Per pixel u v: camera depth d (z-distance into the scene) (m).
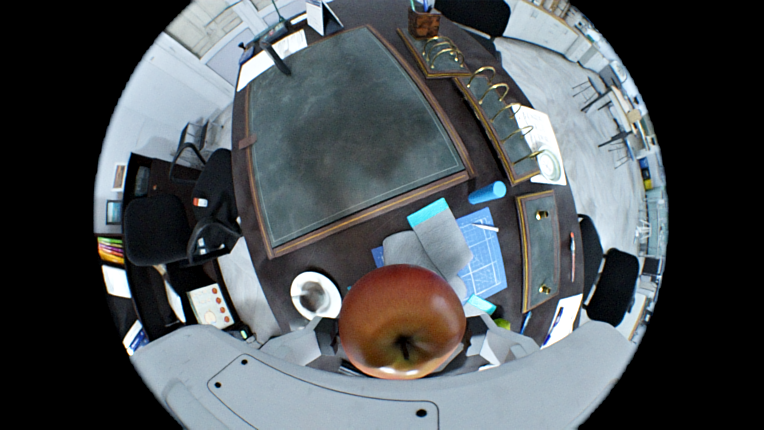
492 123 0.276
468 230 0.310
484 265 0.304
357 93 0.324
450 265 0.289
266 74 0.358
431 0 0.781
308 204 0.324
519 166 0.269
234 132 0.374
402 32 0.322
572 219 0.282
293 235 0.326
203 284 1.070
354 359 0.066
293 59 0.350
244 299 1.165
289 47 0.374
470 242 0.309
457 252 0.303
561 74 0.919
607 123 0.789
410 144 0.311
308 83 0.338
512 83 0.306
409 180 0.309
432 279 0.076
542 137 0.297
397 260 0.310
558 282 0.267
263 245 0.349
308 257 0.338
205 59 0.536
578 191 0.926
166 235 0.409
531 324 0.285
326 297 0.327
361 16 0.357
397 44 0.338
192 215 0.993
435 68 0.309
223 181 0.659
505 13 0.321
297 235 0.325
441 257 0.303
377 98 0.320
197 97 0.852
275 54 0.254
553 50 0.891
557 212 0.290
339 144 0.323
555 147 0.292
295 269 0.340
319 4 0.230
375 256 0.324
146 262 0.242
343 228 0.319
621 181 0.769
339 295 0.316
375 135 0.317
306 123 0.332
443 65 0.307
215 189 0.664
